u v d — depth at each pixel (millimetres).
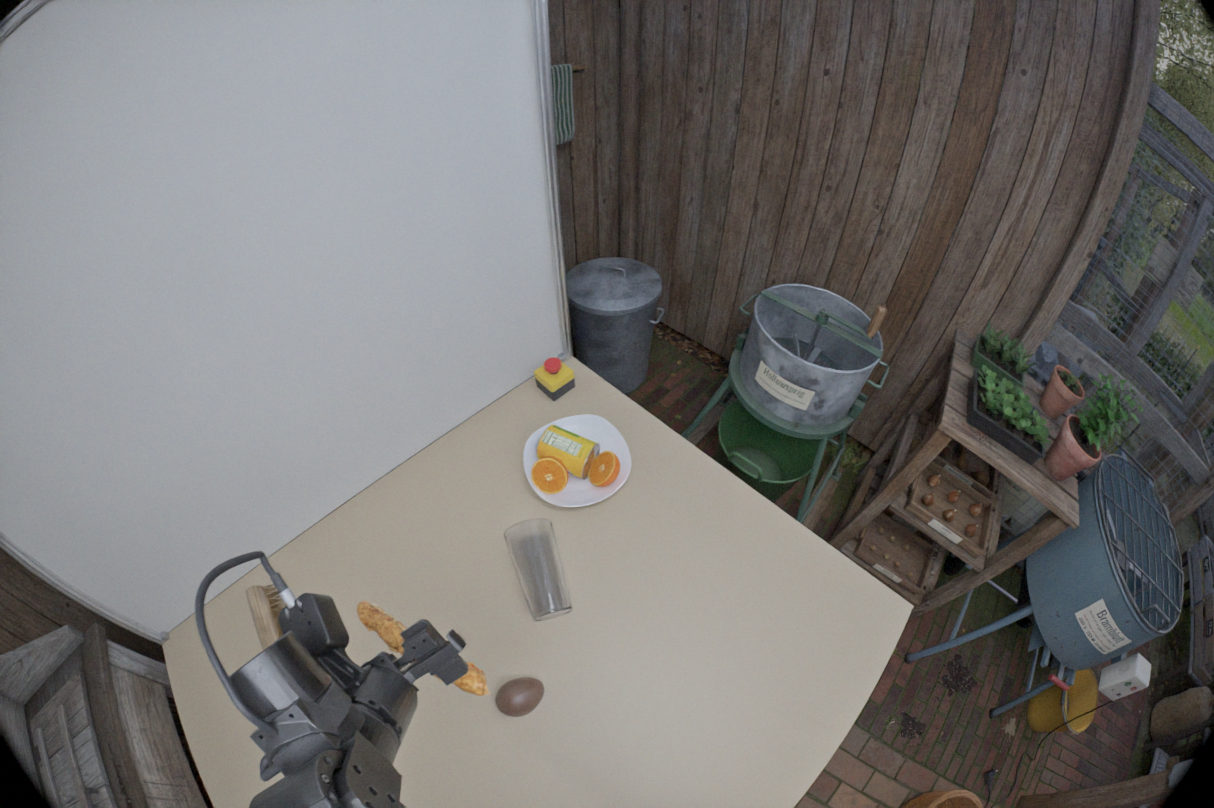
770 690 483
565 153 1482
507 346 865
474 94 510
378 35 358
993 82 573
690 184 1589
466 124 533
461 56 457
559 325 953
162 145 229
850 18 766
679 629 569
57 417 200
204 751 278
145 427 340
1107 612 324
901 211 1021
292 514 626
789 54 980
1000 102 591
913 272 1092
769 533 681
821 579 607
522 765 412
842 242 1244
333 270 504
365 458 716
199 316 367
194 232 316
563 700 490
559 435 750
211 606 503
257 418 501
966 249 907
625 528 703
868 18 728
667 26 1195
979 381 688
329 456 646
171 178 259
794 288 1136
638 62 1375
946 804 495
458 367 791
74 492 234
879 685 926
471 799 363
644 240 1972
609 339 1639
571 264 1859
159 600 401
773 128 1190
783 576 620
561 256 816
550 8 1044
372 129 436
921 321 1149
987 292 909
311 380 556
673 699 488
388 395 693
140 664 336
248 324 434
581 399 925
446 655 251
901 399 1365
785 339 1270
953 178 832
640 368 1844
